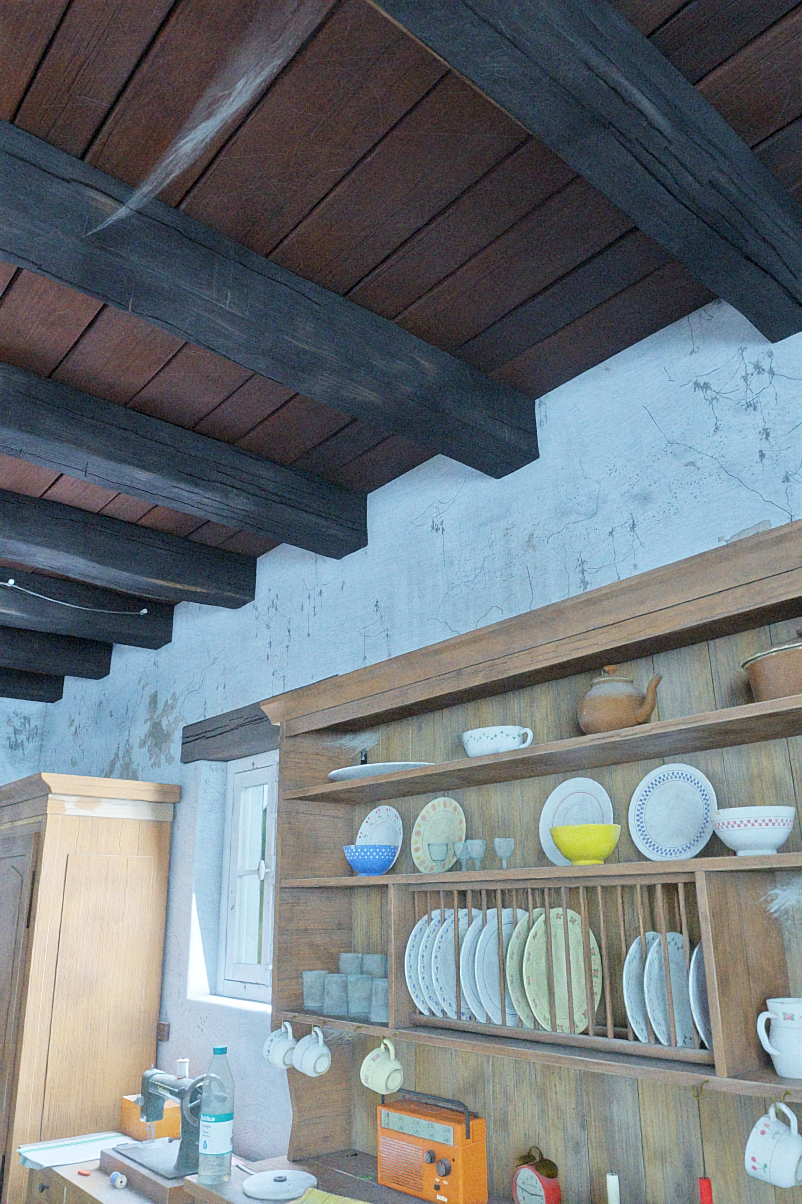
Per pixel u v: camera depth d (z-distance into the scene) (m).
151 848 3.271
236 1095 2.662
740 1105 1.455
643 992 1.482
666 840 1.649
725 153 1.393
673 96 1.303
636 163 1.325
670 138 1.278
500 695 2.113
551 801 1.899
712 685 1.673
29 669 4.128
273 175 1.554
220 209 1.630
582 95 1.213
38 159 1.449
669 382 1.931
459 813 2.112
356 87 1.383
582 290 1.861
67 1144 2.642
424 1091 2.029
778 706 1.311
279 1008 2.158
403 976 1.868
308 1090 2.149
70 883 3.034
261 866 2.907
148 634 3.681
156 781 3.574
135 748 3.819
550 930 1.624
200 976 3.076
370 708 2.110
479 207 1.632
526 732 2.022
